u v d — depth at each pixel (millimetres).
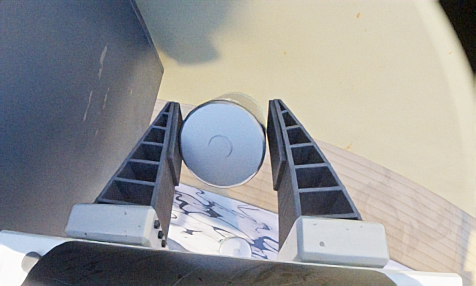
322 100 118
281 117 74
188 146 93
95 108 116
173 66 169
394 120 84
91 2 86
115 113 134
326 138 156
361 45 61
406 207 169
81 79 100
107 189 90
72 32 85
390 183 182
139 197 94
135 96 149
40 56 78
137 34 126
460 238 111
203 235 306
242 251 233
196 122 87
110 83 120
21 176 91
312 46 84
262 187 273
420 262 153
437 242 137
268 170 269
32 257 68
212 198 302
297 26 78
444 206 130
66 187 117
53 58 83
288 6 70
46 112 90
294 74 113
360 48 63
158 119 99
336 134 142
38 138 92
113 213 79
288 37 89
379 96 79
